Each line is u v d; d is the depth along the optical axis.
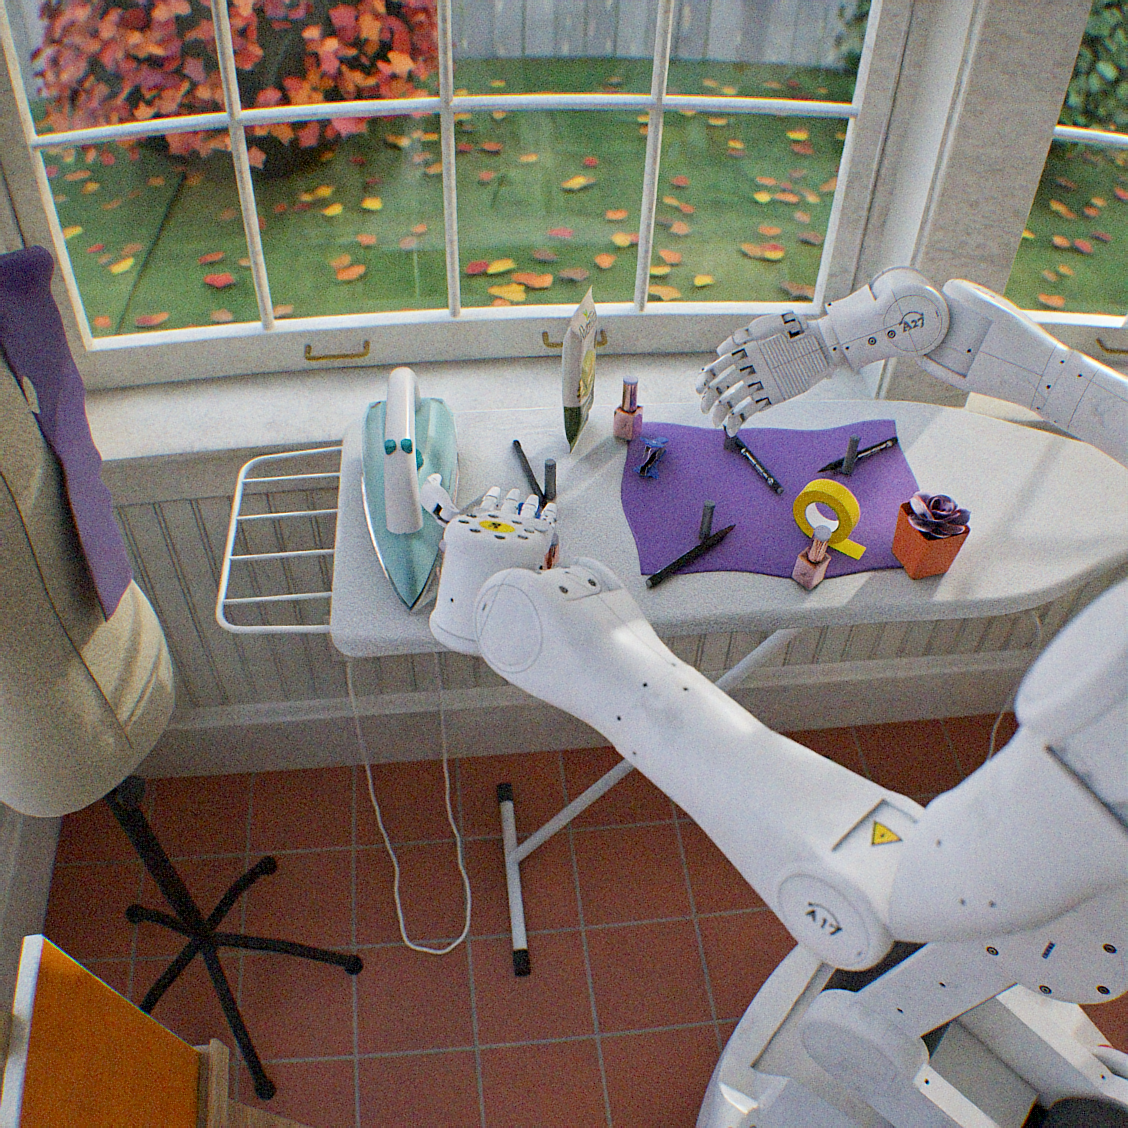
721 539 1.146
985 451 1.297
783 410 1.317
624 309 1.461
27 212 1.164
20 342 0.771
